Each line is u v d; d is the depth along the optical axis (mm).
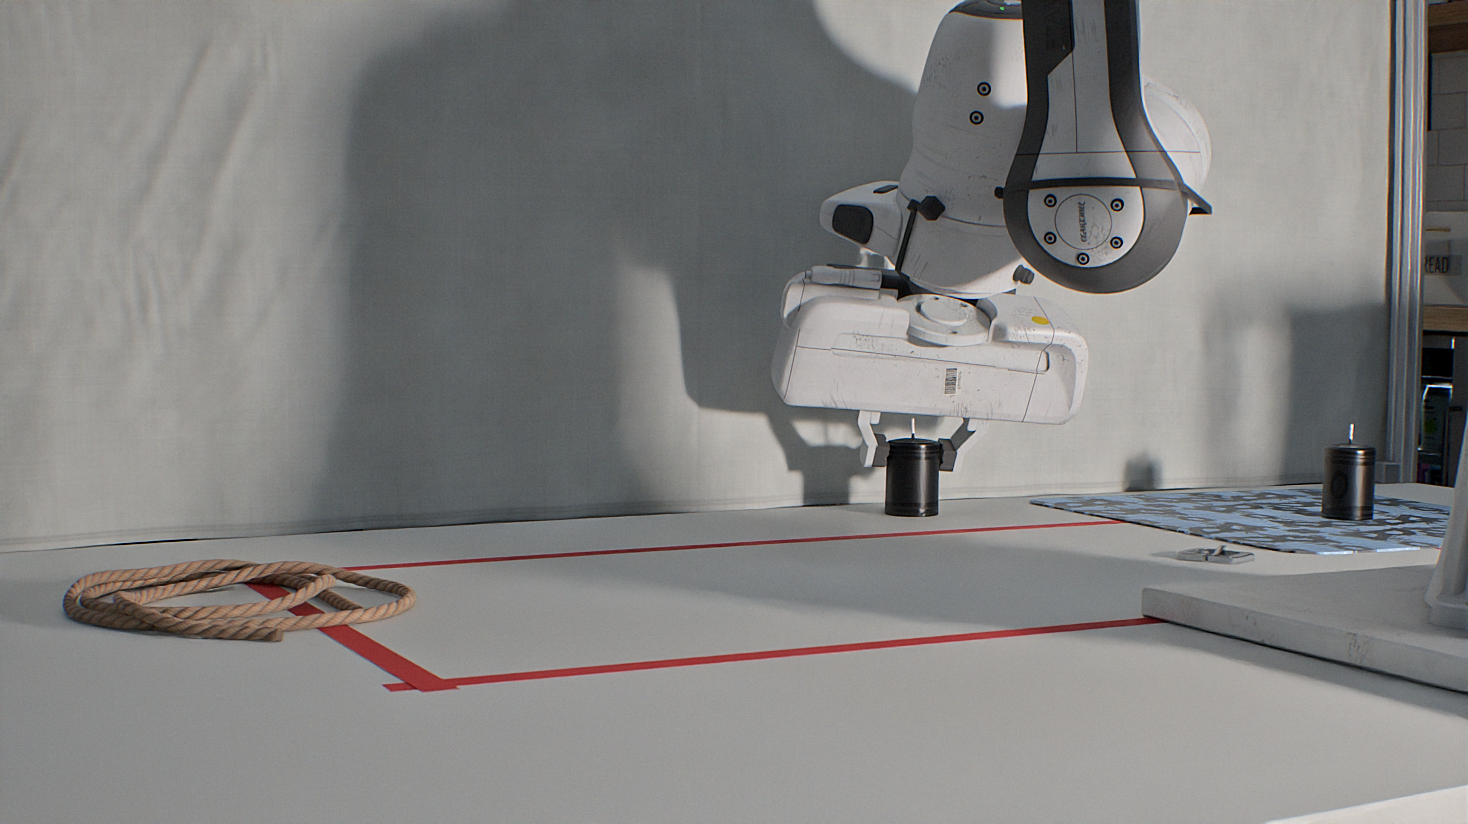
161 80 1048
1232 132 1428
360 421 1142
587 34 1171
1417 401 1537
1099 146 984
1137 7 974
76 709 632
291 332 1105
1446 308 3005
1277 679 711
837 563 1015
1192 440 1458
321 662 724
